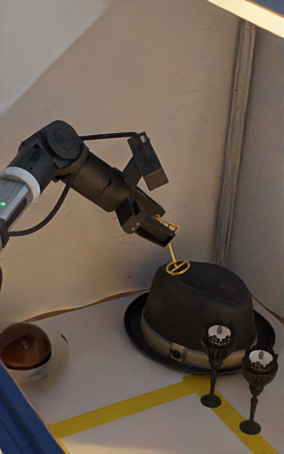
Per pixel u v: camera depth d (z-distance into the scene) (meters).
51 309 1.691
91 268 1.683
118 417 1.455
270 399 1.514
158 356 1.593
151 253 1.741
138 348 1.612
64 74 1.475
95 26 1.461
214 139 1.698
